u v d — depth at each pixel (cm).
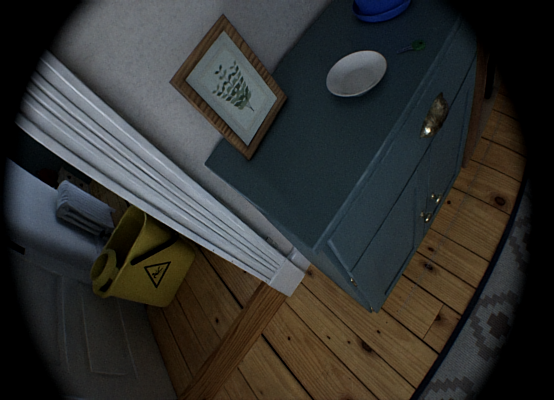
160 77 44.7
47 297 100.8
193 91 38.8
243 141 46.0
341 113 40.7
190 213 60.0
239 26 50.2
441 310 80.1
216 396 108.7
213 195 64.3
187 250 149.7
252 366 106.8
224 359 114.5
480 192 88.1
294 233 35.4
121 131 42.8
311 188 37.3
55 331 91.2
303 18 59.4
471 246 82.9
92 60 36.2
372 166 34.2
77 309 111.2
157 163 49.8
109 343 112.4
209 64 39.9
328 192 35.4
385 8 43.8
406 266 83.9
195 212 60.5
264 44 55.8
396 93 36.6
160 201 53.6
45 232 155.4
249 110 45.7
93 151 40.6
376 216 42.3
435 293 83.4
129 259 119.3
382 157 35.1
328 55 49.6
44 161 289.4
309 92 47.4
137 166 47.3
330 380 89.0
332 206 34.1
